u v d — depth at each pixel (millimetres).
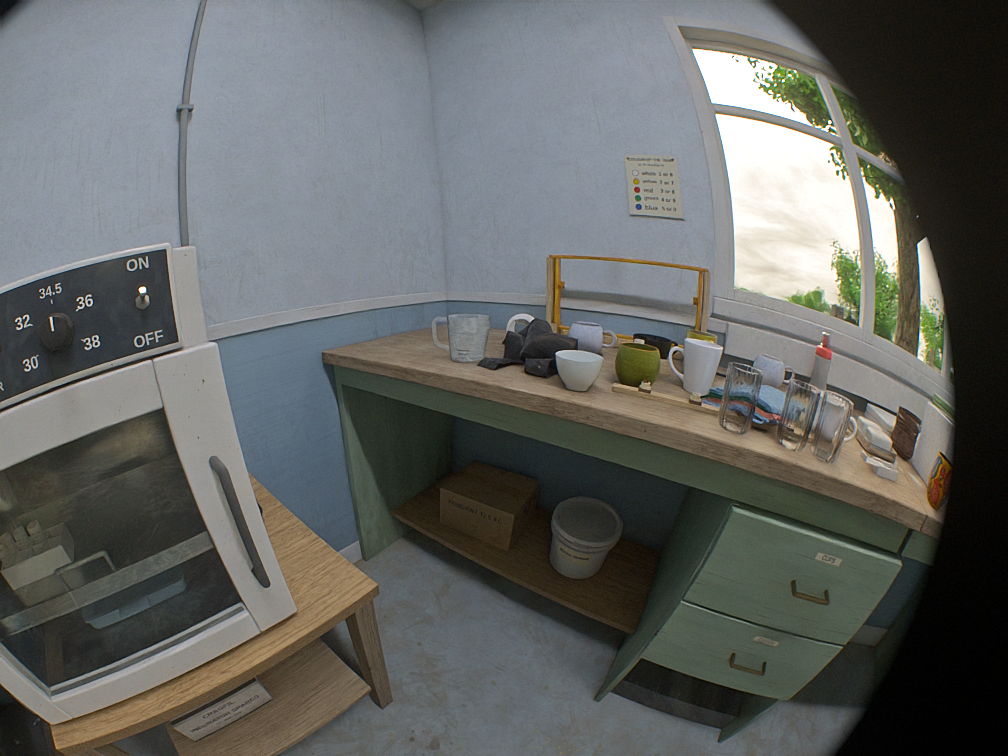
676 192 613
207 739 486
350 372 988
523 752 551
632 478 1004
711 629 374
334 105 777
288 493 1038
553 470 1242
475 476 1268
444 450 1543
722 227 553
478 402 698
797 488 259
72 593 251
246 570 388
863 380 270
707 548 401
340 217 929
